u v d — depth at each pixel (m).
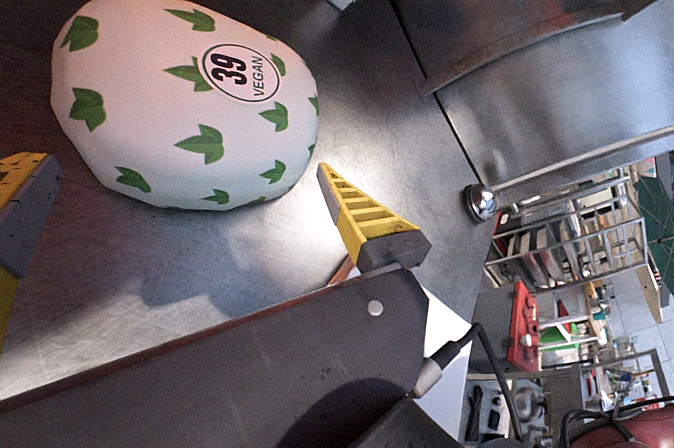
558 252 2.218
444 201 0.345
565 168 0.497
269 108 0.069
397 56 0.296
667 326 6.001
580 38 0.351
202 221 0.054
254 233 0.083
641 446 0.094
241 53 0.050
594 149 0.470
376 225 0.091
